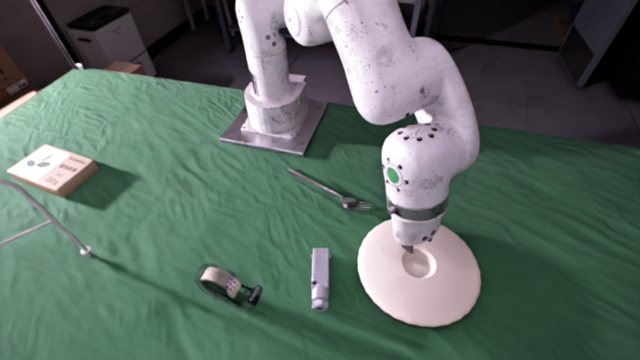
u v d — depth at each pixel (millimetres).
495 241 551
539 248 539
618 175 639
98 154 731
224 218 601
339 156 700
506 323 463
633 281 497
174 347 456
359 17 337
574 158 673
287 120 715
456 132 379
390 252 516
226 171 682
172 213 613
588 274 507
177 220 602
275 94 683
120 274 533
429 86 361
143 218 608
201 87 900
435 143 359
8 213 626
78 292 515
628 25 2299
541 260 525
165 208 622
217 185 656
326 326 468
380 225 554
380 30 338
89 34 2060
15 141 771
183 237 577
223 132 767
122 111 837
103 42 2102
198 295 505
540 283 500
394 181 388
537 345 443
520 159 676
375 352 444
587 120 2120
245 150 723
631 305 474
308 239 566
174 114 821
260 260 542
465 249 515
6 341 469
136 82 929
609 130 2049
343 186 643
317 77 2579
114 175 685
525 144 706
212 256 550
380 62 343
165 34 2991
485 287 499
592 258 524
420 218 403
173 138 759
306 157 702
